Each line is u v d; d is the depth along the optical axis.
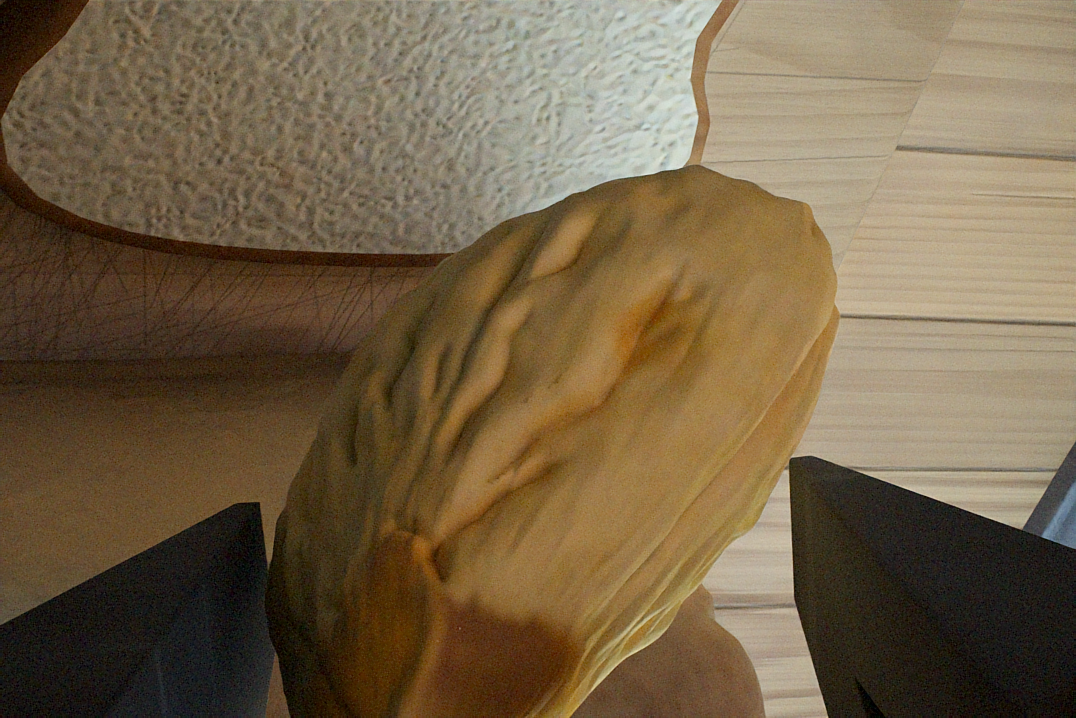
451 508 0.168
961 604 0.153
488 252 0.180
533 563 0.167
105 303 0.442
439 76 0.413
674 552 0.171
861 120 0.465
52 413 0.416
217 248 0.423
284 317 0.456
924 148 0.507
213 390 0.431
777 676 0.604
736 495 0.173
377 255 0.434
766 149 0.463
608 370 0.172
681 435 0.170
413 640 0.164
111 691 0.151
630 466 0.169
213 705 0.172
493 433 0.170
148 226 0.416
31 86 0.392
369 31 0.404
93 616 0.165
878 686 0.167
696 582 0.179
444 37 0.409
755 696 0.405
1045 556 0.161
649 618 0.172
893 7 0.450
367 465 0.174
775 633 0.593
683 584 0.172
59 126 0.398
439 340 0.176
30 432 0.410
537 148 0.429
